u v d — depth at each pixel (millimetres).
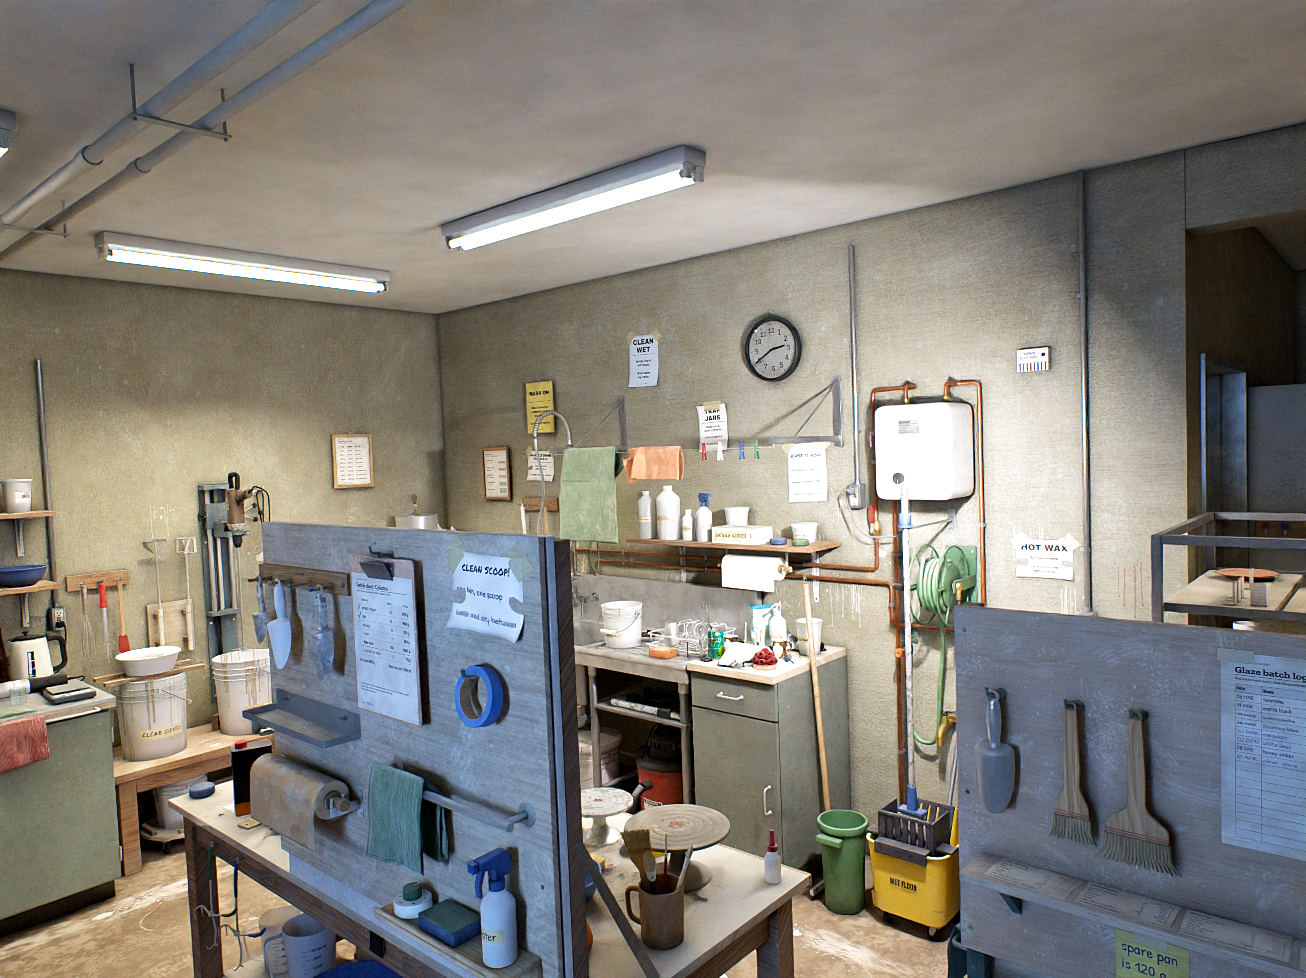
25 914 3472
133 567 4303
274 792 1950
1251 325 3983
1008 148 2806
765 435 4024
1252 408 3882
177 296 4449
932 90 2315
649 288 4425
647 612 4514
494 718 1511
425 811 1672
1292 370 5189
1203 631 1268
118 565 4254
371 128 2427
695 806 2175
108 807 3626
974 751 1503
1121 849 1322
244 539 4707
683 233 3750
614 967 1723
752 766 3490
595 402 4727
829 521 3833
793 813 3497
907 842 3162
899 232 3538
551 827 1479
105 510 4211
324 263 4029
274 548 2075
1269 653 1218
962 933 1539
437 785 1693
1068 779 1367
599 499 4018
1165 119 2599
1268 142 2729
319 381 5021
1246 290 3870
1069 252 3126
